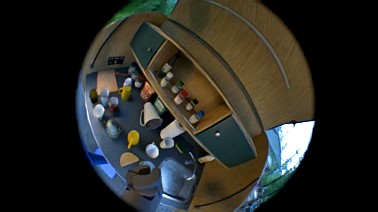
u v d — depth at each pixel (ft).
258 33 0.576
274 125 1.266
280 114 1.044
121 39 0.845
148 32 1.005
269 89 1.086
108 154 0.504
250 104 1.599
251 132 1.716
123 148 0.889
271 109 1.216
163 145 1.528
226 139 1.239
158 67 1.569
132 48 1.243
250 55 1.032
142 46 1.157
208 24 1.074
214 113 1.561
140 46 1.171
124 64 1.718
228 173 1.345
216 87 1.064
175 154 1.808
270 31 0.359
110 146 0.646
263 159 0.942
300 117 0.437
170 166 1.725
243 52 1.092
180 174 1.723
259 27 0.475
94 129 0.434
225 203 0.503
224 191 0.868
